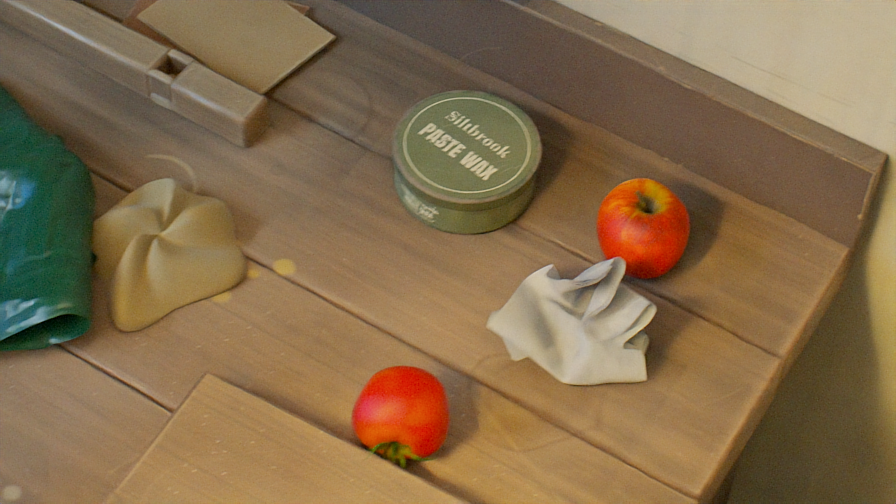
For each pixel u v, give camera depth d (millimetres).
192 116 1467
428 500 1221
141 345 1334
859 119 1361
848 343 1521
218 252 1373
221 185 1433
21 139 1396
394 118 1486
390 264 1391
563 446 1294
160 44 1484
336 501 1217
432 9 1505
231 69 1503
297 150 1459
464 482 1272
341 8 1563
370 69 1519
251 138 1453
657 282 1390
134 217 1365
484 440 1294
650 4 1403
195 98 1450
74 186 1364
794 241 1422
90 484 1259
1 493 1251
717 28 1381
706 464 1290
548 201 1437
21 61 1508
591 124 1488
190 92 1452
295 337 1344
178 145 1457
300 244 1399
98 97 1486
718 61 1401
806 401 1597
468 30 1497
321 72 1515
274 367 1326
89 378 1314
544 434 1300
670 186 1452
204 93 1451
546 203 1435
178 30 1528
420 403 1244
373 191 1436
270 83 1495
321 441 1246
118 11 1550
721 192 1450
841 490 1648
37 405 1298
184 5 1547
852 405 1567
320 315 1358
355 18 1557
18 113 1429
